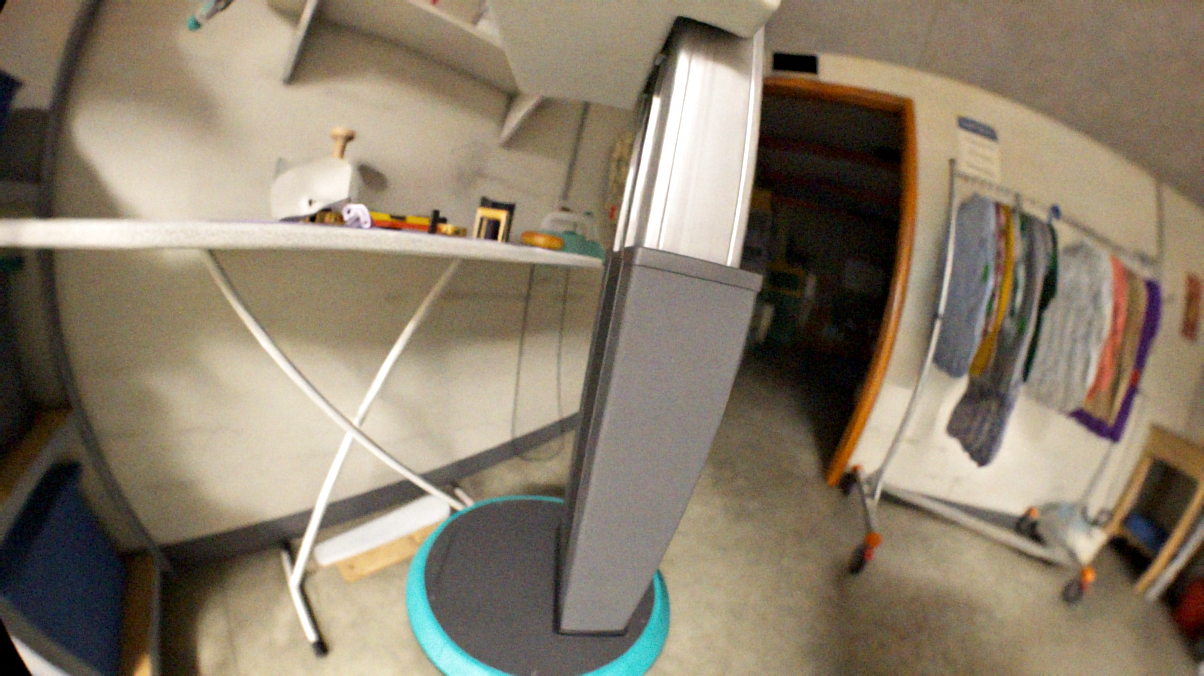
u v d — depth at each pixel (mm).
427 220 514
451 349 896
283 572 304
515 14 216
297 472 467
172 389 178
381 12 310
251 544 289
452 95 640
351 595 377
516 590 437
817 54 1113
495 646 299
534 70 342
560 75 355
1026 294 436
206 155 183
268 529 351
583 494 321
